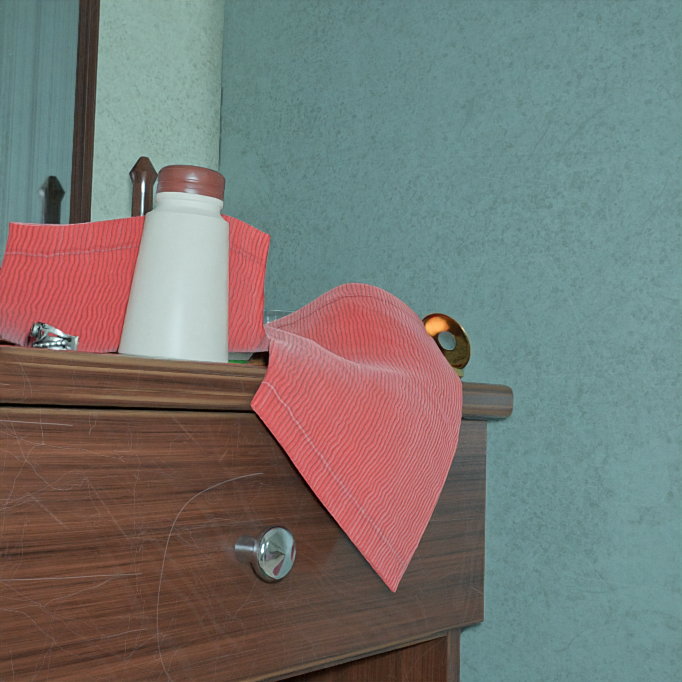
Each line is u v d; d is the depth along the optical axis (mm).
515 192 880
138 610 514
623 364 808
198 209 574
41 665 470
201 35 1128
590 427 822
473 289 900
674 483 776
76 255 580
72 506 485
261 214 1067
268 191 1064
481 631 870
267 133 1071
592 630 808
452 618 733
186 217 567
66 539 482
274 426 557
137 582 514
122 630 506
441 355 732
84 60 949
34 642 467
